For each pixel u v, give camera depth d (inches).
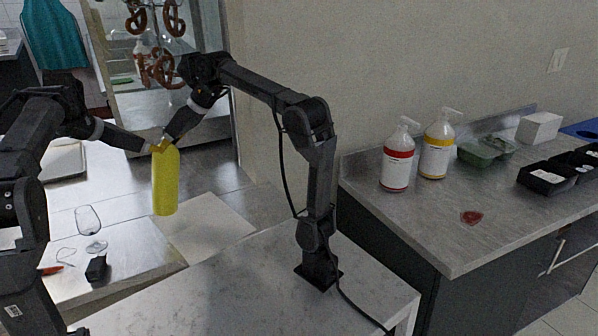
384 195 53.50
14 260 17.68
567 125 88.62
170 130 35.25
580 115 89.32
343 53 49.11
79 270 38.07
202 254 39.99
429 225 47.70
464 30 58.14
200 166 56.35
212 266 36.41
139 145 32.89
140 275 37.71
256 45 42.76
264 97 29.39
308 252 32.86
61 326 21.24
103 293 36.59
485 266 47.50
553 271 80.74
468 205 51.64
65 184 51.84
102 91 90.40
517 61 68.25
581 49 76.41
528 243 50.72
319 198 30.26
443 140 53.80
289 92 28.89
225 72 30.50
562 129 81.86
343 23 47.07
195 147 61.89
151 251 40.32
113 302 49.36
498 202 52.38
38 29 141.76
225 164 56.95
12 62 122.96
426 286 45.66
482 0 57.07
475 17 58.01
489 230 47.07
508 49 65.44
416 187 55.45
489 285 50.94
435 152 55.00
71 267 38.43
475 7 57.03
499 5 59.35
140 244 41.29
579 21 71.63
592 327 76.83
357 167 58.42
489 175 58.72
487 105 70.10
